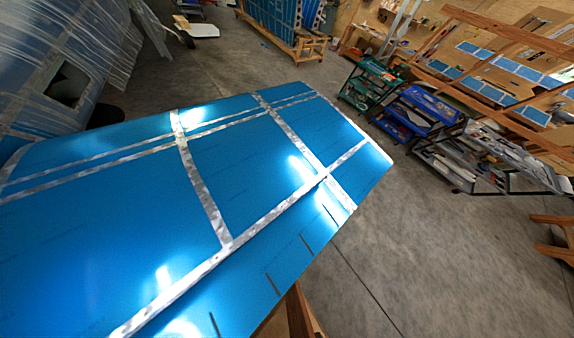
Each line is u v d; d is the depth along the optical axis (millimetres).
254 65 2676
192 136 499
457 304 1142
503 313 1174
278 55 3164
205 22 3363
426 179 1892
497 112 1506
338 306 984
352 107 2553
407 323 1010
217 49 2729
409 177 1847
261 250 372
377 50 3795
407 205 1589
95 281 278
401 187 1721
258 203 430
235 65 2531
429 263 1279
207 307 298
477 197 1901
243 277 337
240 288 326
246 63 2656
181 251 331
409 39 3180
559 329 1194
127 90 1686
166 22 2930
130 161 408
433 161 1926
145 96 1692
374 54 3904
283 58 3129
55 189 337
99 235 312
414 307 1071
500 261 1437
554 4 1877
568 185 1227
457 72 1768
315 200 483
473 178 1894
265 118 630
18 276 259
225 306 306
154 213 355
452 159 1952
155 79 1894
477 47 1574
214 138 514
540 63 2157
